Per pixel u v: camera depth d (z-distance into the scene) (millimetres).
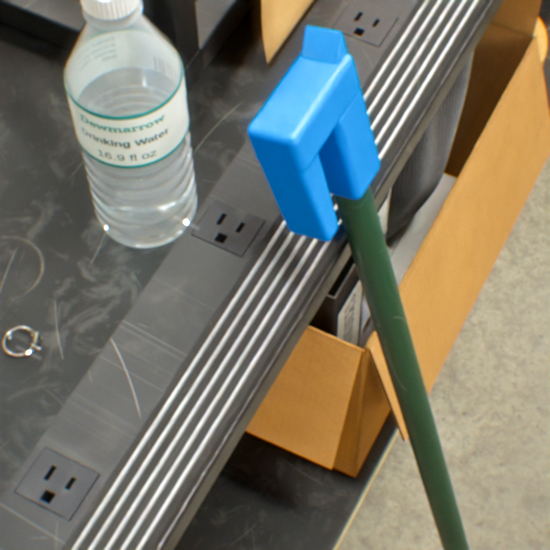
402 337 868
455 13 880
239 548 1485
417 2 857
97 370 711
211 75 883
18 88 878
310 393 1326
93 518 669
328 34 686
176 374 710
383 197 852
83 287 793
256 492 1521
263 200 771
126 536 682
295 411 1351
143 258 804
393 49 839
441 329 1414
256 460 1543
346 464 1503
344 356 1275
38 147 851
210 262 748
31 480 676
